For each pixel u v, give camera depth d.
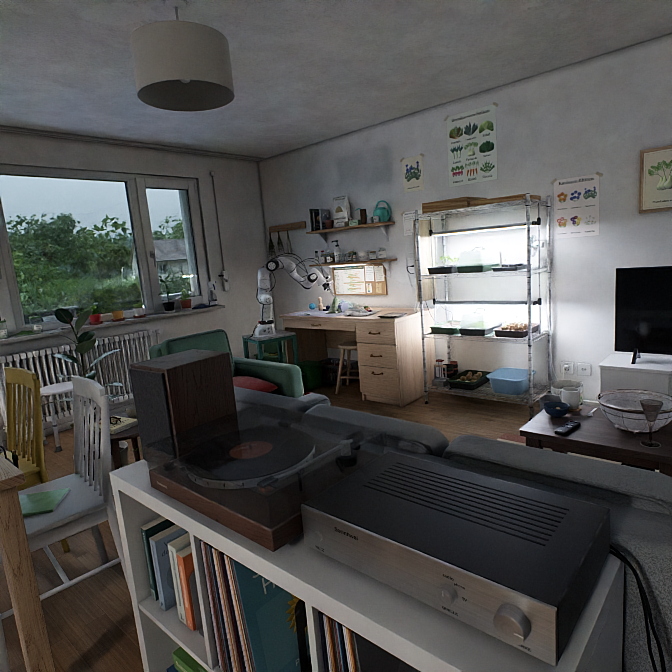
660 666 0.791
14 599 1.375
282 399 1.605
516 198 3.235
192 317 4.963
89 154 4.131
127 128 3.848
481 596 0.618
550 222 3.520
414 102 3.797
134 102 3.274
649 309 2.994
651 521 0.837
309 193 5.058
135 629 1.735
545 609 0.561
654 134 3.018
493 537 0.699
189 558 1.159
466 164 3.864
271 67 2.877
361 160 4.540
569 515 0.738
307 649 1.061
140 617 1.309
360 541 0.751
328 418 1.411
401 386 3.931
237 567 0.947
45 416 3.881
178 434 1.194
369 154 4.468
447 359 4.305
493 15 2.454
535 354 3.768
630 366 2.981
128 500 1.267
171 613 1.252
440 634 0.643
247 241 5.446
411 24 2.478
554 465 0.993
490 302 3.649
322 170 4.883
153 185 4.596
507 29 2.630
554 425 2.209
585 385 3.561
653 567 0.771
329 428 1.404
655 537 0.794
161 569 1.245
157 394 1.188
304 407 1.556
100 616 1.817
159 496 1.104
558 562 0.633
